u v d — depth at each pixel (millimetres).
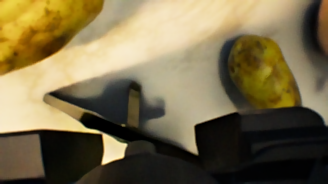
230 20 315
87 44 274
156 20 290
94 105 288
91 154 170
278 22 335
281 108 123
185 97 317
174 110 316
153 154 97
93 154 173
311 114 119
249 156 111
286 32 341
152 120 310
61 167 136
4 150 119
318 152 107
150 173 84
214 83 325
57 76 271
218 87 327
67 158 142
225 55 322
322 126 118
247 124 119
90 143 170
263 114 118
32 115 271
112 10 275
